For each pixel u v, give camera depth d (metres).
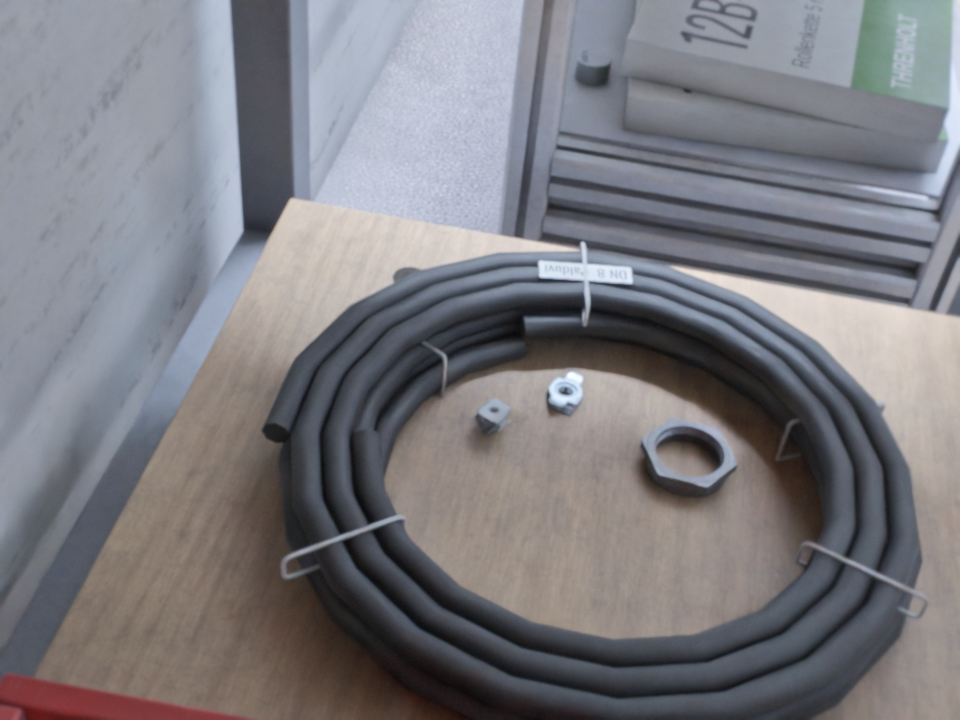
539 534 0.711
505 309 0.796
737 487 0.750
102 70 0.757
